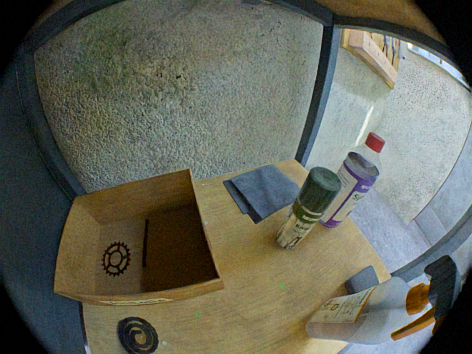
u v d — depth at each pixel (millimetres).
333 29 200
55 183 199
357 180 212
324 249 281
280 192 397
